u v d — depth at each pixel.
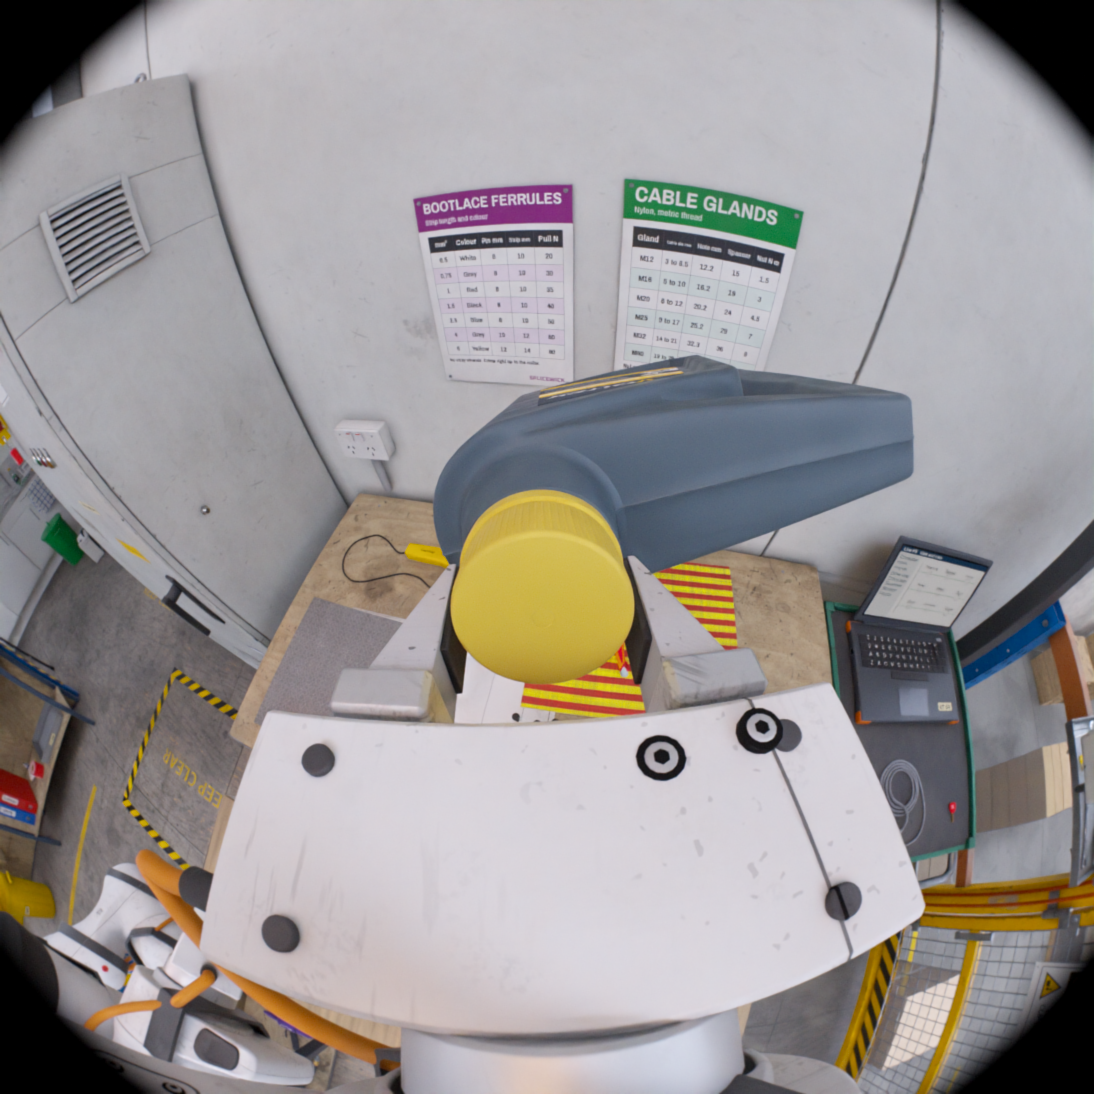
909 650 0.607
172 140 0.187
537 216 0.374
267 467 0.667
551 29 0.173
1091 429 0.229
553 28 0.172
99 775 1.017
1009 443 0.361
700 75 0.193
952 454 0.435
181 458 0.462
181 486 0.473
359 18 0.139
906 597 0.591
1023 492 0.403
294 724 0.059
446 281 0.465
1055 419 0.276
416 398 0.653
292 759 0.054
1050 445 0.310
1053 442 0.303
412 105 0.261
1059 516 0.380
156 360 0.364
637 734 0.060
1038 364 0.244
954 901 0.442
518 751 0.058
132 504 0.382
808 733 0.056
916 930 0.505
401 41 0.181
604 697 0.597
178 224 0.293
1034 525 0.433
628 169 0.309
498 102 0.259
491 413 0.649
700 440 0.122
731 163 0.271
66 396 0.231
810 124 0.197
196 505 0.511
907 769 0.480
